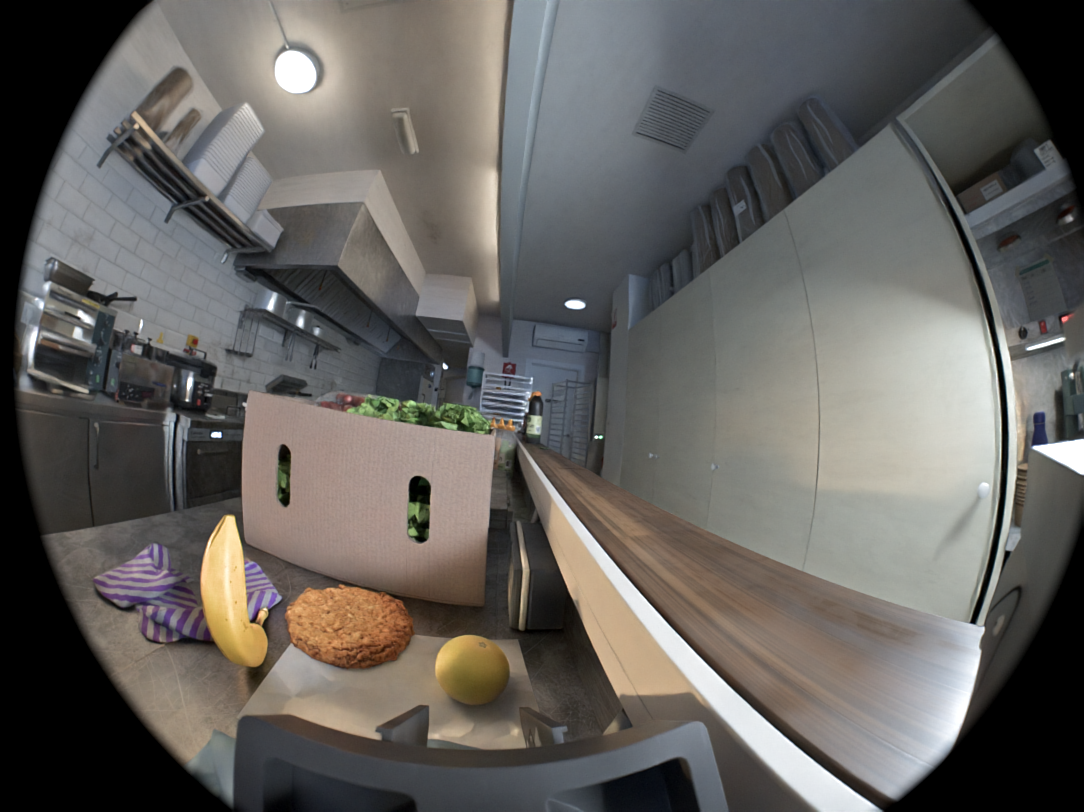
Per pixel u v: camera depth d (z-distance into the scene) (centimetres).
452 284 313.0
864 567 43.4
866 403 57.8
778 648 6.6
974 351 24.1
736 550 18.1
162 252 59.6
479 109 117.7
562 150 146.3
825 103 63.4
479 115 121.7
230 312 128.4
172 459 55.9
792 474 82.5
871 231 54.3
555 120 125.3
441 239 244.6
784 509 81.8
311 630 14.6
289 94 77.2
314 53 61.1
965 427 25.2
